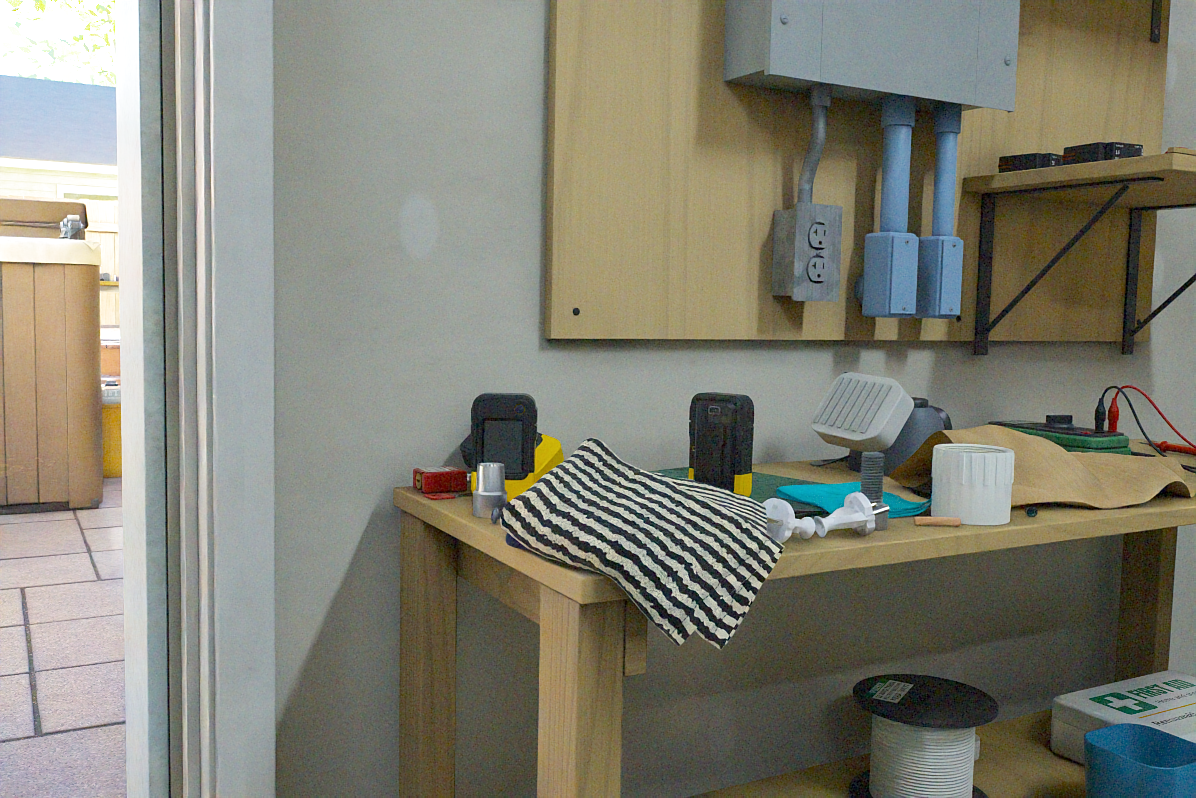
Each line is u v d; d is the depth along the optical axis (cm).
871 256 135.0
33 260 356.6
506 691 120.8
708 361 130.4
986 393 154.4
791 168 131.9
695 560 74.6
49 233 452.8
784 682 140.5
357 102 107.3
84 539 329.2
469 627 117.9
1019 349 157.0
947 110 136.1
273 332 96.3
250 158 94.1
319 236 106.5
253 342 95.5
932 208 143.8
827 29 120.3
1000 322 152.0
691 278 126.1
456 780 118.7
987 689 159.7
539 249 118.3
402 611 109.1
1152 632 162.5
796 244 126.6
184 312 97.9
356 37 106.7
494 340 116.6
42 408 362.9
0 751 175.1
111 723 187.7
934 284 137.7
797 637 140.9
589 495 79.1
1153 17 162.2
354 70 106.9
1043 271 140.6
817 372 138.9
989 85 133.2
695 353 129.4
